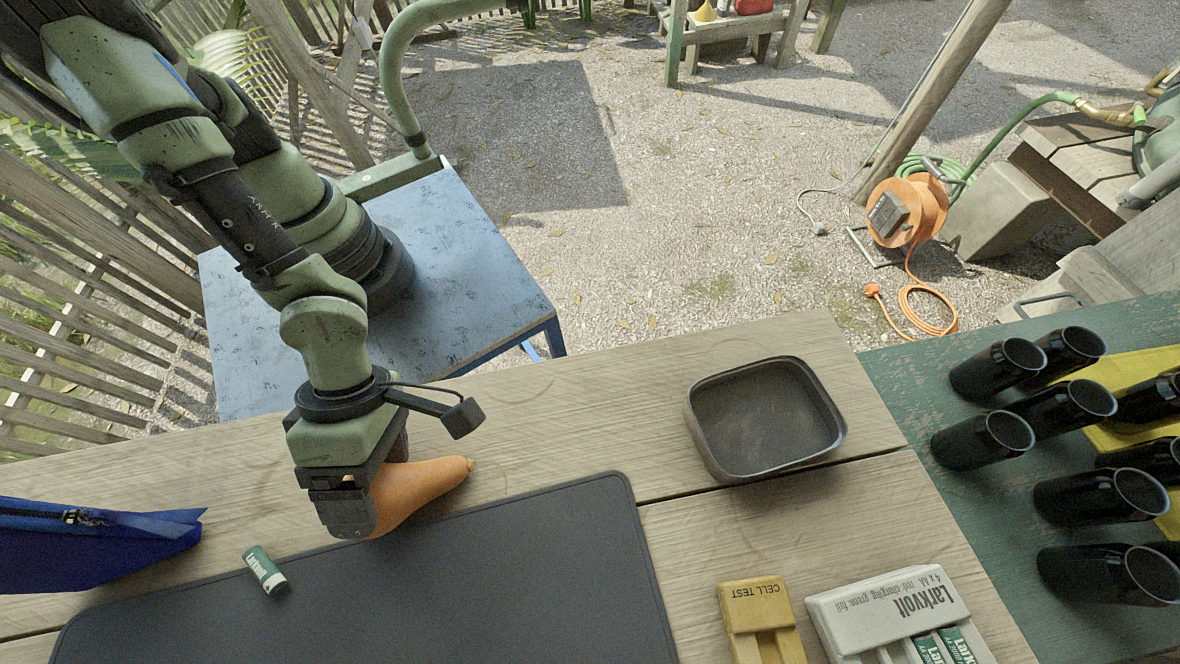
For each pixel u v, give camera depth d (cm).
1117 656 51.1
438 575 37.4
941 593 32.0
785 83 235.5
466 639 34.8
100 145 124.1
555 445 43.4
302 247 28.1
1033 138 130.9
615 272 169.4
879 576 34.8
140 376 143.9
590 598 35.8
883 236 155.0
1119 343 72.9
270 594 36.4
